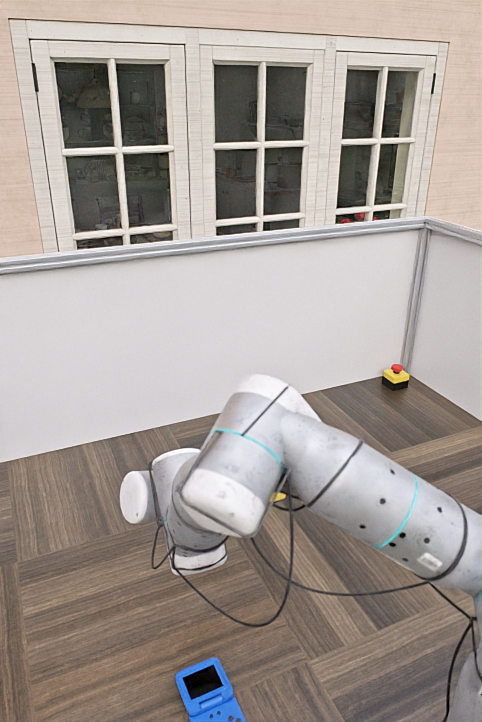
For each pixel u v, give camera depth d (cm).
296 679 100.9
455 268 179.3
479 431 175.2
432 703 96.9
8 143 152.1
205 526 66.5
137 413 171.0
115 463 158.9
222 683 97.6
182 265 157.2
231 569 124.1
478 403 180.5
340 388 199.8
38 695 97.6
